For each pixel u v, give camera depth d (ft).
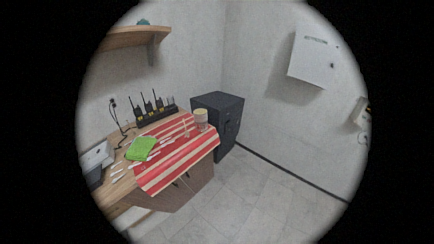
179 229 1.663
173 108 1.954
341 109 1.318
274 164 3.832
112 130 1.283
